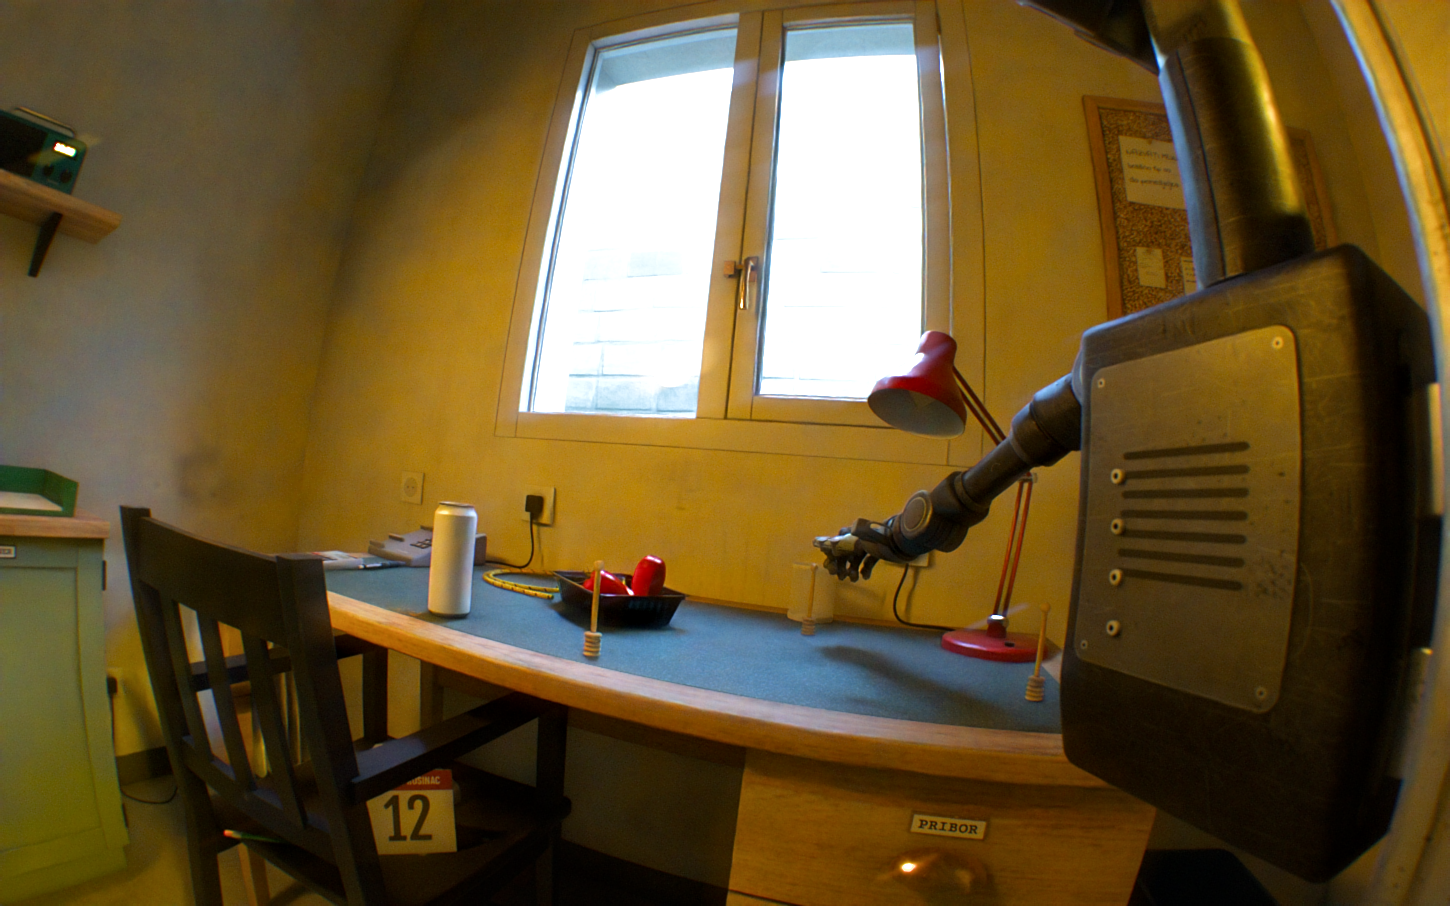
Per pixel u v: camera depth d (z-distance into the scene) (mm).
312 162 1507
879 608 1097
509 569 1216
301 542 1627
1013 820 445
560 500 1330
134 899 666
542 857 794
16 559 589
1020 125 1077
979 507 646
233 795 478
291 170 1441
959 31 1131
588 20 1471
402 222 1606
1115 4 274
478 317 1460
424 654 624
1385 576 107
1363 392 114
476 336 1455
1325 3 727
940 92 1145
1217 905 712
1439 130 62
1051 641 923
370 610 702
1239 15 192
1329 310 124
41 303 816
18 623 586
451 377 1469
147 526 480
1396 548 109
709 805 1160
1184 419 185
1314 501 129
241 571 423
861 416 1149
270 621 413
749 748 527
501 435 1399
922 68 1162
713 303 1264
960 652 808
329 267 1655
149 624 497
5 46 541
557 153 1438
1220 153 200
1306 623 126
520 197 1460
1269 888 752
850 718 519
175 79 1001
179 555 449
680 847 1170
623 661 651
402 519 1484
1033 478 866
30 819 534
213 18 1037
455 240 1520
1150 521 198
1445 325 70
